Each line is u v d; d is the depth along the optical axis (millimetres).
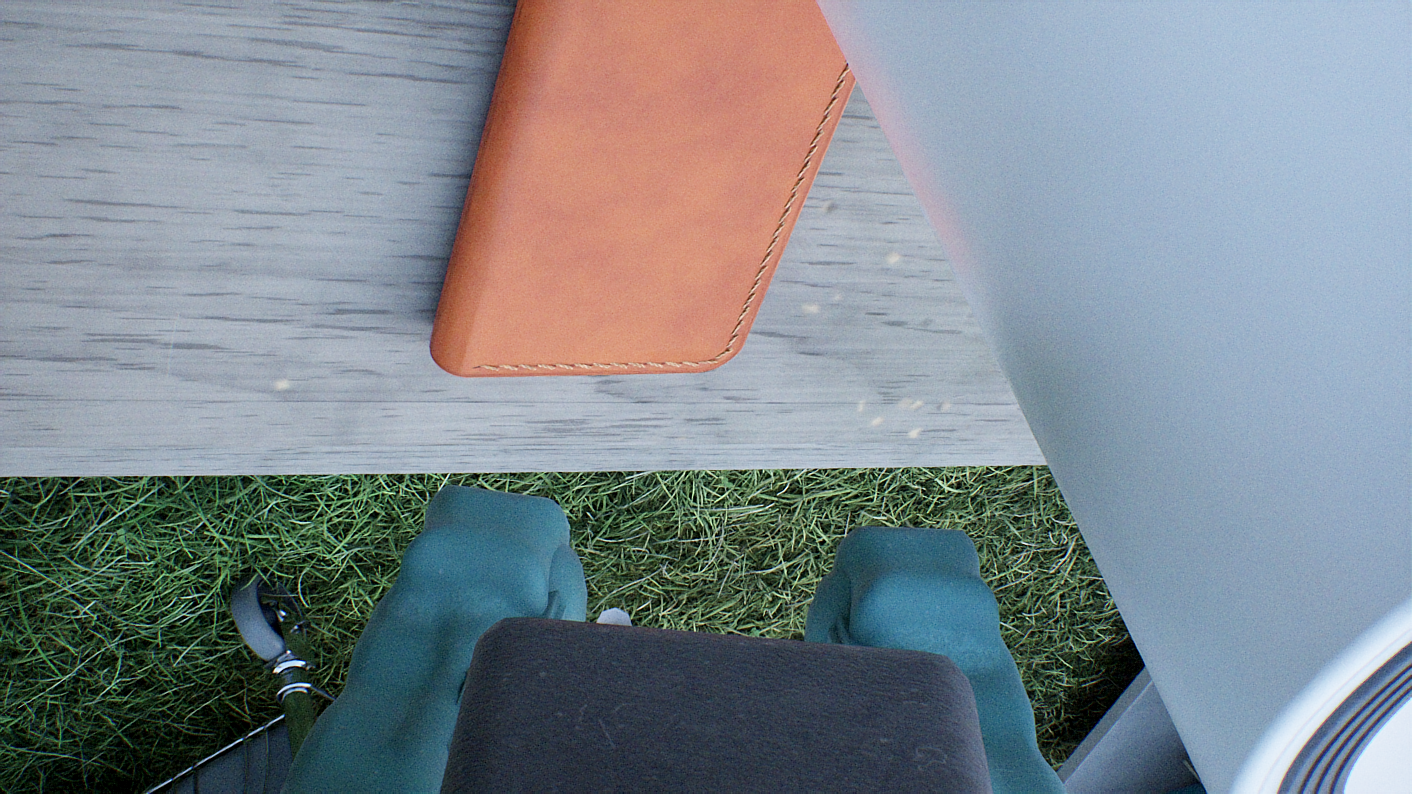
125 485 1499
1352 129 176
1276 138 179
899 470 1800
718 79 329
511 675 112
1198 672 178
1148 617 188
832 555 1895
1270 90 182
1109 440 190
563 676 112
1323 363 168
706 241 360
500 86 325
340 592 1713
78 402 365
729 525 1803
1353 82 179
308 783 162
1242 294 176
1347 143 176
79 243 334
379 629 185
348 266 358
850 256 398
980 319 223
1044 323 201
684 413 422
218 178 333
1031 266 202
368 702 174
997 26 210
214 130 324
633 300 367
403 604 188
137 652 1678
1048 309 199
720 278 369
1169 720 2182
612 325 371
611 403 412
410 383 389
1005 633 2133
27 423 365
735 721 109
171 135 322
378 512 1641
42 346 351
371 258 358
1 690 1664
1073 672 2262
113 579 1588
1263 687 168
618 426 419
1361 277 168
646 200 347
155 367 364
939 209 225
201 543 1587
